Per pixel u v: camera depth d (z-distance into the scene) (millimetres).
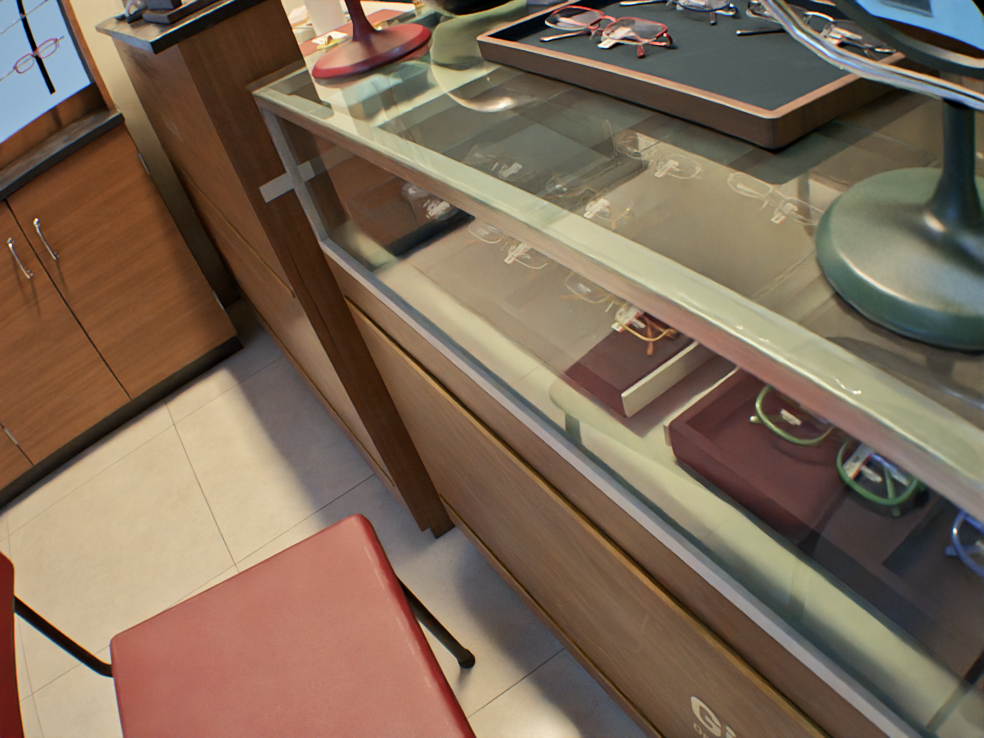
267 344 2099
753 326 305
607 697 1093
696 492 510
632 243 406
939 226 270
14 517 1833
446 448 990
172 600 1469
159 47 777
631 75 461
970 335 243
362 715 703
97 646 1417
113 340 1831
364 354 1144
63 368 1782
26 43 1570
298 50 877
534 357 664
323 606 819
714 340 320
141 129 1932
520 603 1266
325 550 881
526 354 670
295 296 1054
